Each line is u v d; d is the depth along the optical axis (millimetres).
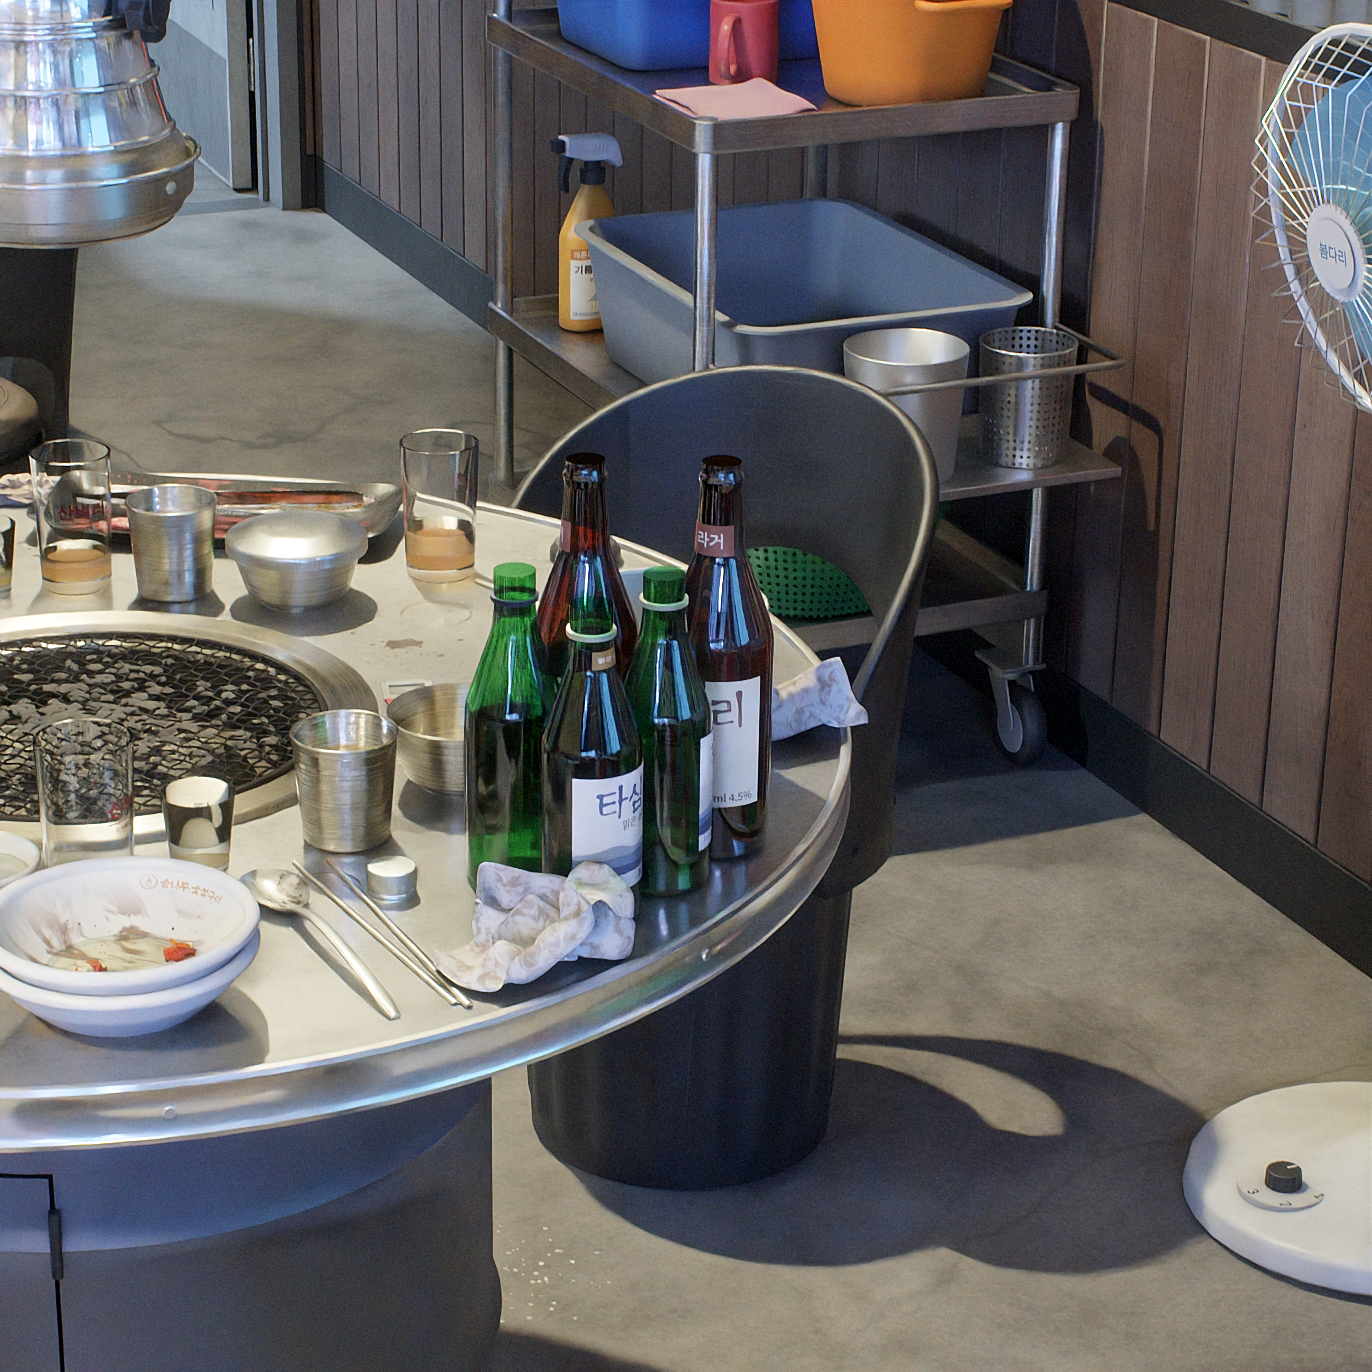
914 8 3815
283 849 2284
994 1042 3532
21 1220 2294
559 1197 3234
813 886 2316
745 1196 3241
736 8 3954
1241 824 3870
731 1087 3208
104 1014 1994
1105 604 4079
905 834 4001
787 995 3197
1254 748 3822
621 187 5243
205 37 6756
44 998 1989
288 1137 2331
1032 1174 3287
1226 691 3859
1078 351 4052
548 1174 3273
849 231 4337
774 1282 3103
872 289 4285
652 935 2174
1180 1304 3079
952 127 3838
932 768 4180
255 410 5450
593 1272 3114
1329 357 3029
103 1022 2000
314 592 2671
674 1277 3108
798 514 3327
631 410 3318
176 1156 2295
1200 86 3732
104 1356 2339
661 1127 3213
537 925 2151
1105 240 3960
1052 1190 3260
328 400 5504
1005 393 3857
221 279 6153
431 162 6004
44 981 1984
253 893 2212
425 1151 2428
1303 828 3754
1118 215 3926
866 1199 3240
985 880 3889
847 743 2450
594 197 4316
